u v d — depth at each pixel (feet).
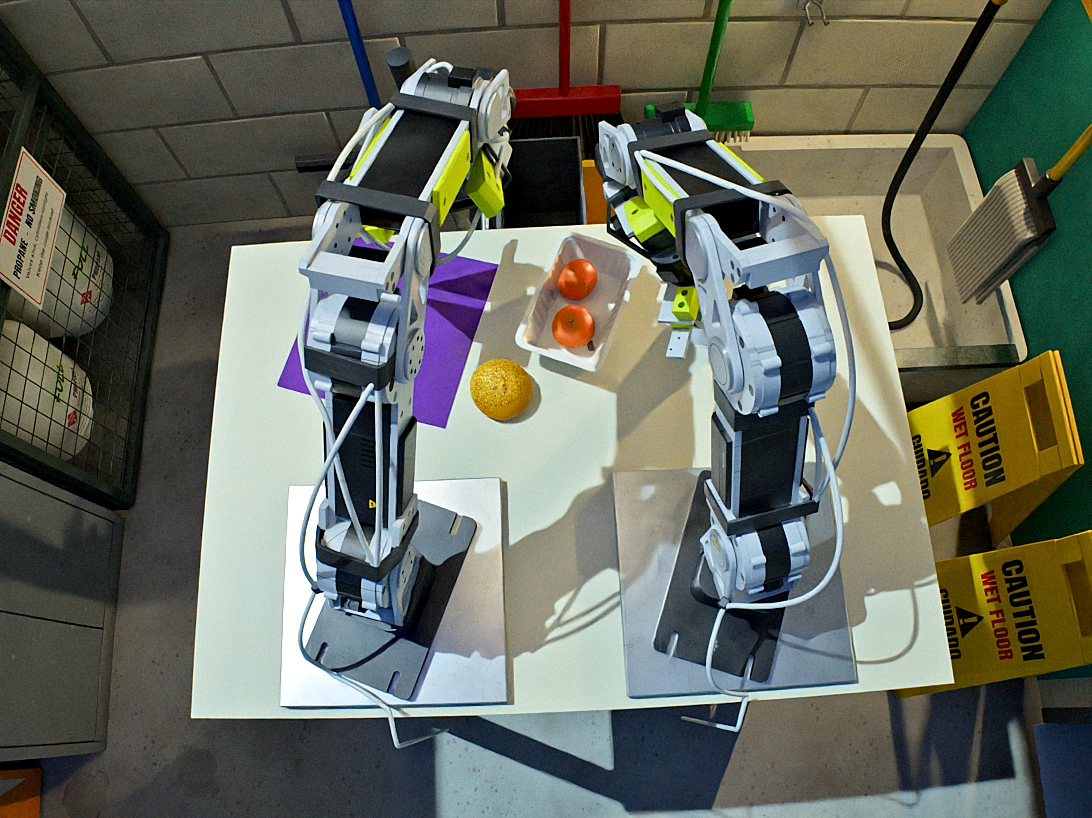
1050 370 4.219
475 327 3.256
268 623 2.876
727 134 5.792
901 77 5.512
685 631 2.758
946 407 5.057
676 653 2.734
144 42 4.877
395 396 2.023
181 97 5.395
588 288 3.200
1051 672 5.238
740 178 1.975
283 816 5.266
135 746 5.436
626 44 5.184
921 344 6.161
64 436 5.566
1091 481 4.794
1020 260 5.212
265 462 3.088
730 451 2.092
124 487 5.955
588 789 5.290
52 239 5.063
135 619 5.753
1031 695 5.381
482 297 3.302
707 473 2.950
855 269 3.307
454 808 5.268
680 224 1.855
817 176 6.371
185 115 5.574
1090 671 4.798
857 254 3.331
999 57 5.300
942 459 5.061
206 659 2.834
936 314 6.247
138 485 6.111
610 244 3.215
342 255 1.795
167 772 5.373
